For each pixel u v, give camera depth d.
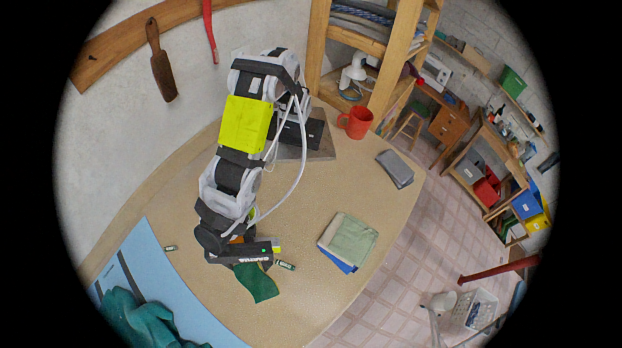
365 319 0.970
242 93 0.258
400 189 0.560
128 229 0.380
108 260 0.281
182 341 0.223
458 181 1.541
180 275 0.356
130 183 0.373
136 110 0.298
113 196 0.315
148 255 0.353
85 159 0.185
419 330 0.832
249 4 0.356
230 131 0.270
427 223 1.420
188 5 0.219
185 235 0.424
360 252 0.433
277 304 0.360
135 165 0.371
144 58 0.235
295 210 0.502
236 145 0.273
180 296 0.315
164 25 0.212
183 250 0.399
